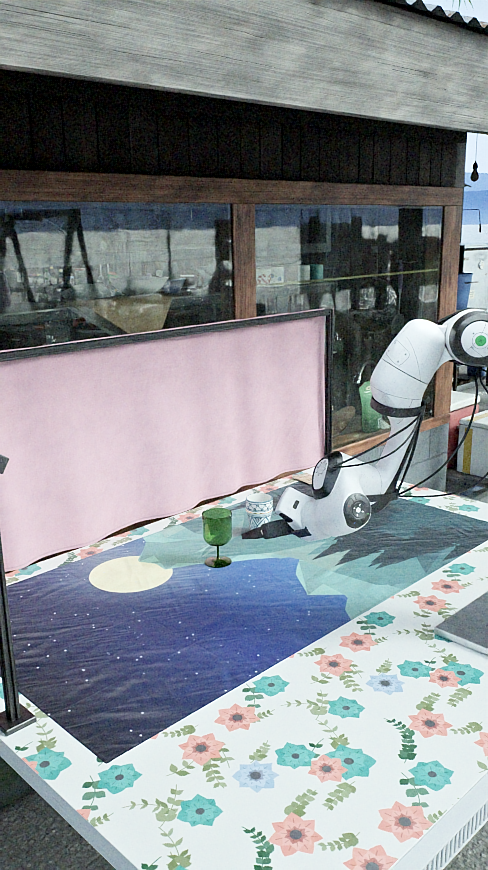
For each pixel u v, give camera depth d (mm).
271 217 3032
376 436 3354
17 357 1875
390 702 1418
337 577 1926
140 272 5184
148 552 2097
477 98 1903
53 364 1986
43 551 2079
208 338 2359
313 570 1968
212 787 1211
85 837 1189
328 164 2888
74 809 1173
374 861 1064
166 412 2282
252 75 1384
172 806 1173
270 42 1399
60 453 2046
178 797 1191
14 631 1695
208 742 1317
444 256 3468
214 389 2416
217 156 2512
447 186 3467
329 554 2062
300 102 1480
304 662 1554
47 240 2255
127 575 1959
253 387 2540
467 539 2143
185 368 2325
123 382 2170
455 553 2053
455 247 3518
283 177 2736
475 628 1638
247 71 1374
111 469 2201
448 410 3737
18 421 1957
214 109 2406
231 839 1107
